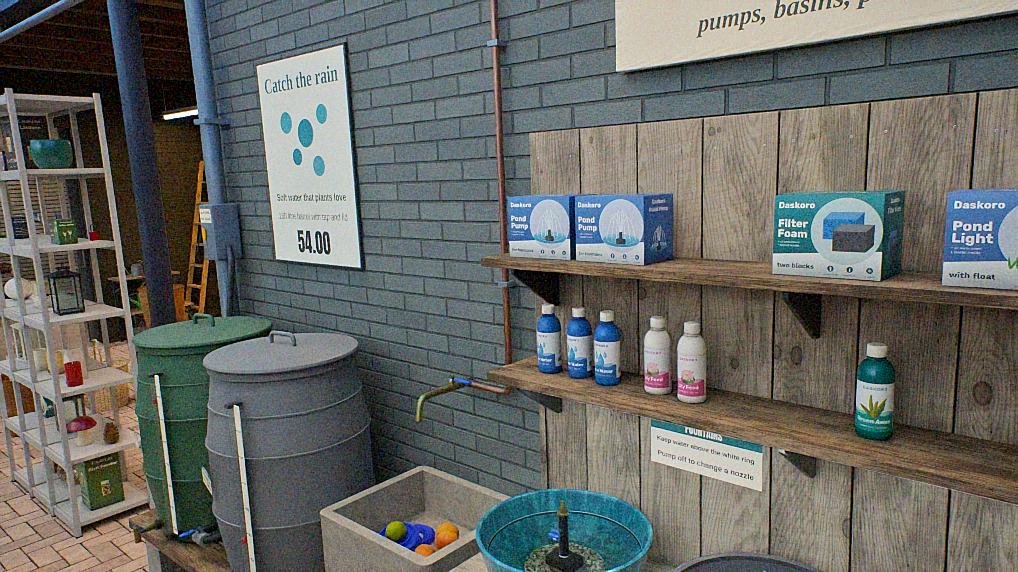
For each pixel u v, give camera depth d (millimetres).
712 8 1578
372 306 2654
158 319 4351
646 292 1816
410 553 1973
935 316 1388
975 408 1368
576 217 1724
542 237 1801
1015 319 1305
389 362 2637
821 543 1611
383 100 2428
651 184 1758
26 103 3649
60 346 8366
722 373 1708
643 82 1755
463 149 2208
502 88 2063
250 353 2380
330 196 2701
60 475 4283
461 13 2125
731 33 1558
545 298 1966
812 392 1571
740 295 1647
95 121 8128
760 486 1688
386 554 2014
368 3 2401
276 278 3092
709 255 1684
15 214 11786
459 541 2026
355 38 2476
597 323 1936
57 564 3544
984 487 1185
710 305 1702
